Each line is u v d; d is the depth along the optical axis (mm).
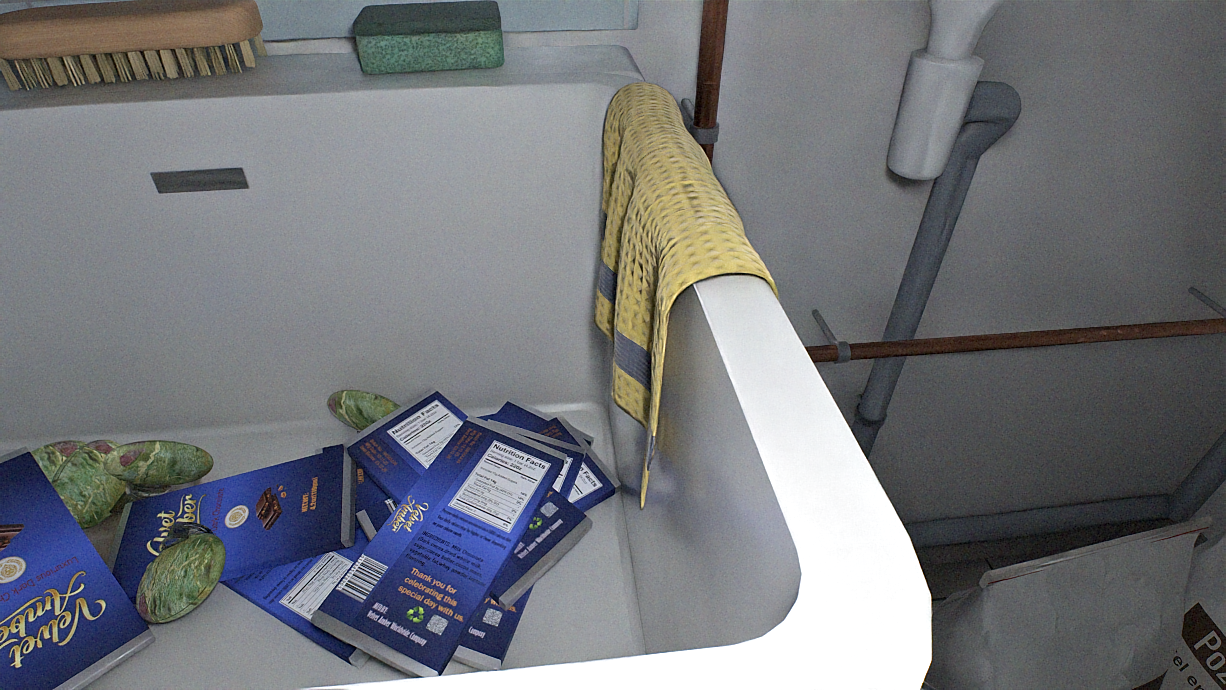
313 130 401
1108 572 675
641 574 388
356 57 453
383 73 417
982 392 845
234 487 456
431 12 421
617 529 463
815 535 138
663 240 243
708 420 207
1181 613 698
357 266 462
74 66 396
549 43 520
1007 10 542
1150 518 1001
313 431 539
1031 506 1034
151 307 462
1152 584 682
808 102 575
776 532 148
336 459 466
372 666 383
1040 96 594
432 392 492
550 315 506
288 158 409
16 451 420
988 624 662
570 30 509
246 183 414
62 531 402
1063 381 850
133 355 485
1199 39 574
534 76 413
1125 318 790
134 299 456
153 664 381
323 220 438
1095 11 549
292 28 484
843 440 160
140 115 382
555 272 483
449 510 409
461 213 446
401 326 497
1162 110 616
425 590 369
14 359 474
